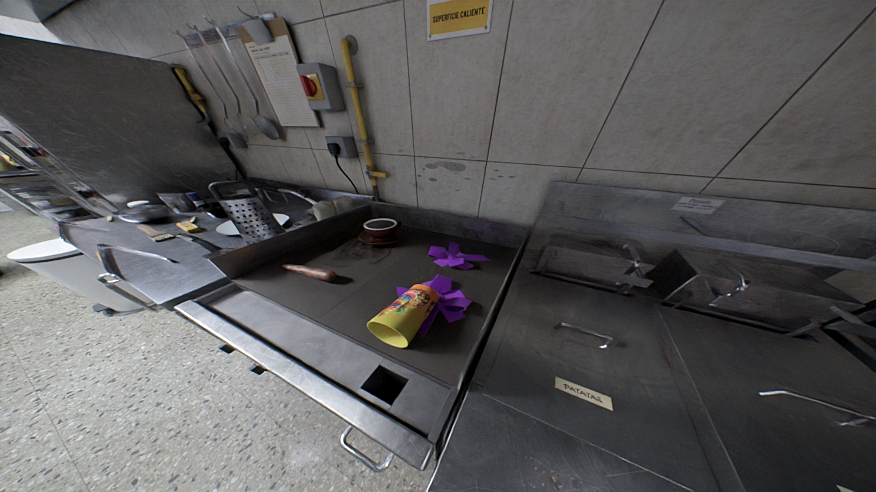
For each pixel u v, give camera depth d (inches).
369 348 14.86
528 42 17.20
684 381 13.25
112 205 34.35
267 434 33.20
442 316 16.67
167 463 30.14
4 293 59.31
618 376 13.35
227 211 21.94
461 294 18.94
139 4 30.43
